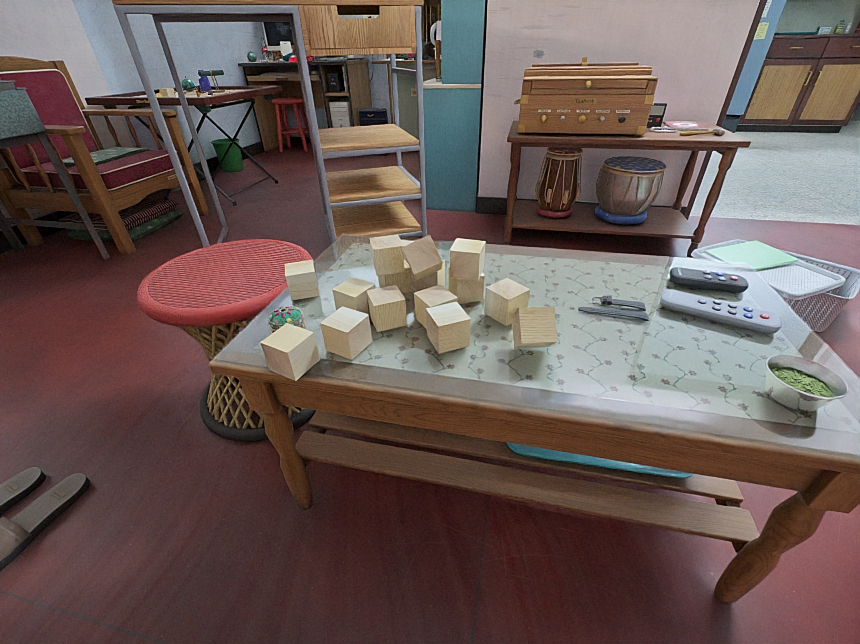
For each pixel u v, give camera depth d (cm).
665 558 75.2
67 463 95.6
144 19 258.8
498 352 59.0
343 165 337.3
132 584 73.4
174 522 83.0
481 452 78.4
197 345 133.2
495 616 68.1
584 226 186.0
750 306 67.9
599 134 165.2
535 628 66.6
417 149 178.7
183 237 212.0
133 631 67.4
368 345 61.1
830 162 312.7
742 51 171.1
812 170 294.8
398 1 147.8
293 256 97.1
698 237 173.6
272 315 62.2
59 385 118.4
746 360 56.4
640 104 152.8
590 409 49.5
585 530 79.9
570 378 54.1
